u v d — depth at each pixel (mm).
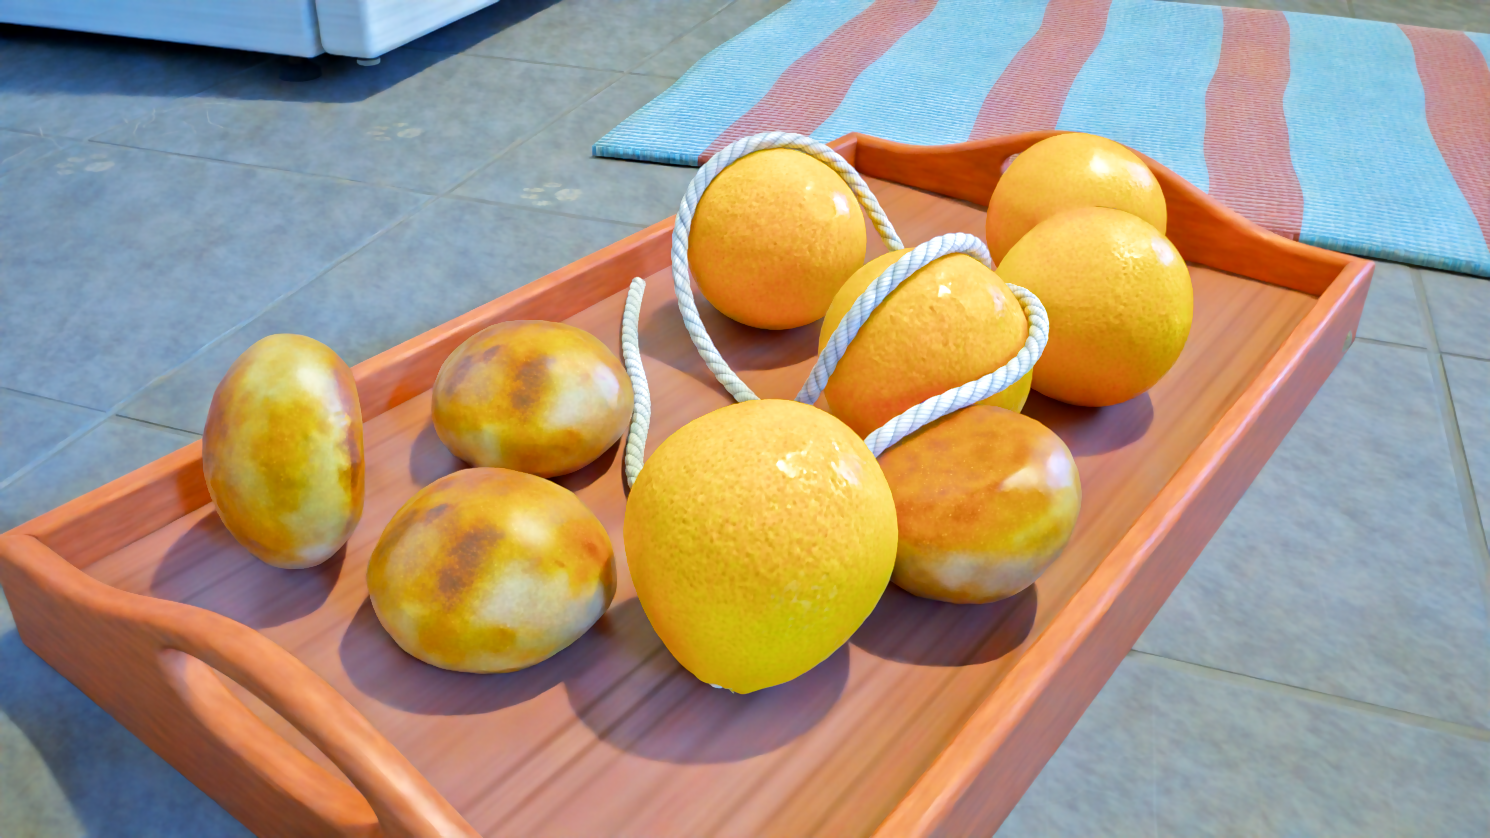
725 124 955
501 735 397
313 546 436
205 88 1053
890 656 431
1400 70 1125
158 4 1040
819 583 375
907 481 436
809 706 410
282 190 857
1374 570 517
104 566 466
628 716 405
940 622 446
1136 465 533
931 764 361
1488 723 442
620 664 426
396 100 1026
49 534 450
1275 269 684
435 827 320
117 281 733
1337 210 826
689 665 397
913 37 1186
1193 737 436
